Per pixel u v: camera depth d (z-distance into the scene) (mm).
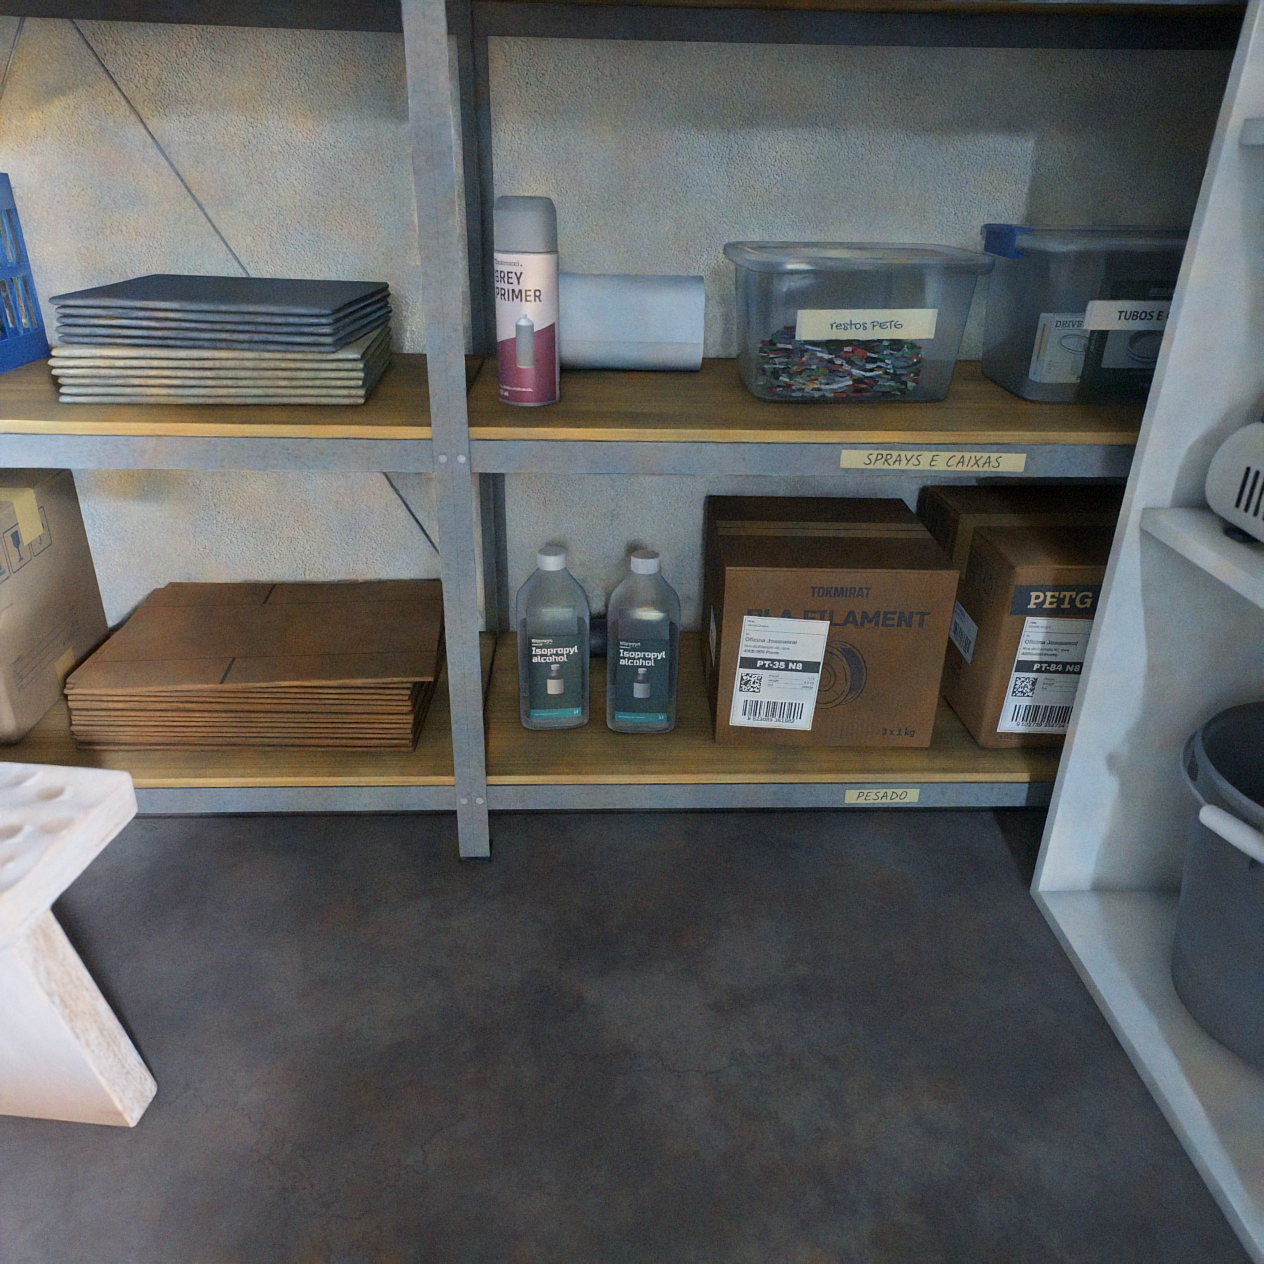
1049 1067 941
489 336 1307
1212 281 861
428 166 868
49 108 1190
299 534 1423
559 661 1192
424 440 972
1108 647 1009
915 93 1218
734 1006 998
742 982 1027
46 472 1277
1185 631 1004
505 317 1020
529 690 1206
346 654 1196
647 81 1200
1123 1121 892
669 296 1166
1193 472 933
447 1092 902
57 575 1272
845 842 1239
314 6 1142
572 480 1405
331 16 1146
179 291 1056
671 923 1103
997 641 1158
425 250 897
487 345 1312
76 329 1002
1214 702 1041
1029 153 1251
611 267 1287
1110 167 1262
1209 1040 953
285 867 1176
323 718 1164
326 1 1140
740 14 1161
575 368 1227
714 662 1231
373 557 1443
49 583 1252
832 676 1174
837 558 1144
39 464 968
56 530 1271
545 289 1010
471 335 1316
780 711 1193
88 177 1222
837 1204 815
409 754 1179
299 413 1003
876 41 1178
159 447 965
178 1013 979
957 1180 836
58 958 746
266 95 1192
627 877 1171
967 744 1224
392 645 1220
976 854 1224
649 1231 791
